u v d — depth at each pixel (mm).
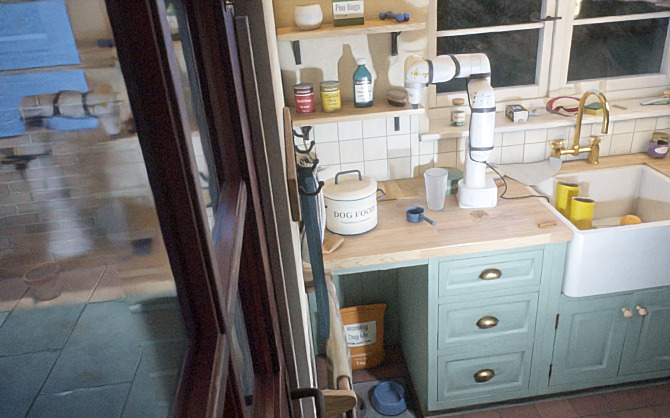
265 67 781
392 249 1791
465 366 2075
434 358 2034
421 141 2265
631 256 1878
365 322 2466
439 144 2281
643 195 2310
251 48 733
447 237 1838
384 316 2613
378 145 2250
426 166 2319
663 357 2188
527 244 1821
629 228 1828
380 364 2573
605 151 2393
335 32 1837
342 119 1974
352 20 1902
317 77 2104
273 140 830
